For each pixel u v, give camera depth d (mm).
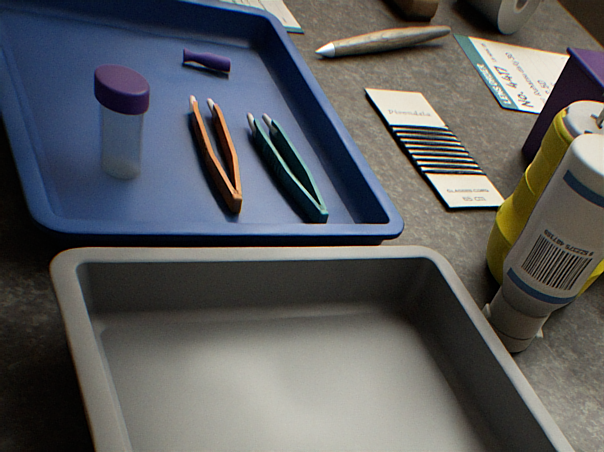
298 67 415
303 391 281
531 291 308
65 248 286
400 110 460
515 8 594
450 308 313
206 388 266
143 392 256
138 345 269
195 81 401
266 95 417
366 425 280
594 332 377
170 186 336
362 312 323
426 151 438
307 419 272
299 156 371
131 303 271
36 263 283
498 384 290
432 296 323
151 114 367
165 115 371
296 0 518
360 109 450
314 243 334
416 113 465
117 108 299
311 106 404
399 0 557
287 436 264
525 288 308
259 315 299
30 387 246
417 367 311
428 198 410
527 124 515
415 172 424
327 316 314
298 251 292
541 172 331
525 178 343
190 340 279
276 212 350
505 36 607
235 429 258
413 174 422
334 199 374
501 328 332
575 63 437
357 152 377
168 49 412
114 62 386
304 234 319
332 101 445
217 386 269
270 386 277
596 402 340
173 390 261
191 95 391
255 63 436
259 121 397
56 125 336
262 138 373
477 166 446
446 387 309
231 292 288
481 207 423
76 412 246
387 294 328
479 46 575
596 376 353
